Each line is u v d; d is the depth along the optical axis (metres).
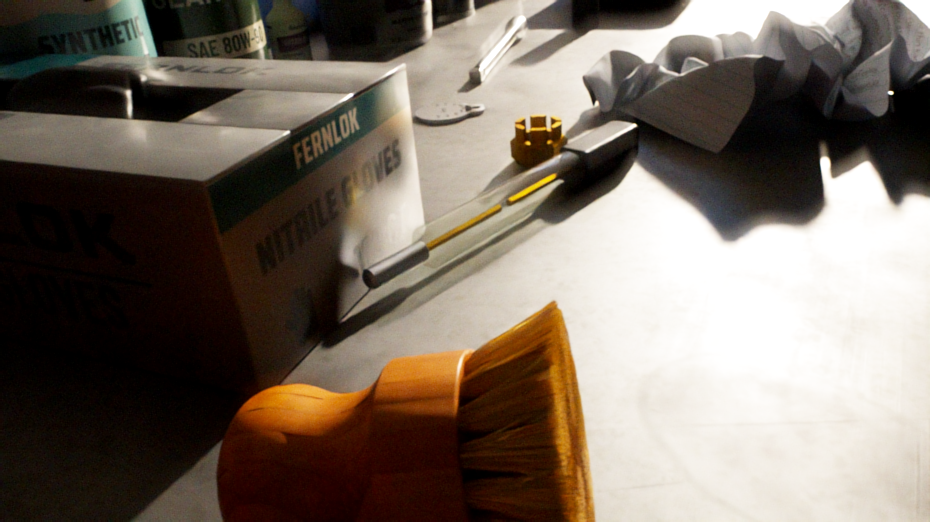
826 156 0.381
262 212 0.231
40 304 0.269
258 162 0.226
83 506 0.209
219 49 0.493
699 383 0.234
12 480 0.221
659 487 0.198
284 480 0.160
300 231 0.251
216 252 0.217
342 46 0.657
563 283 0.293
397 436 0.152
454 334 0.269
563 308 0.278
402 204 0.316
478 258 0.317
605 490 0.199
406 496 0.149
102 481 0.217
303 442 0.163
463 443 0.153
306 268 0.257
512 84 0.542
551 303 0.164
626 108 0.444
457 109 0.491
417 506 0.148
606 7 0.753
